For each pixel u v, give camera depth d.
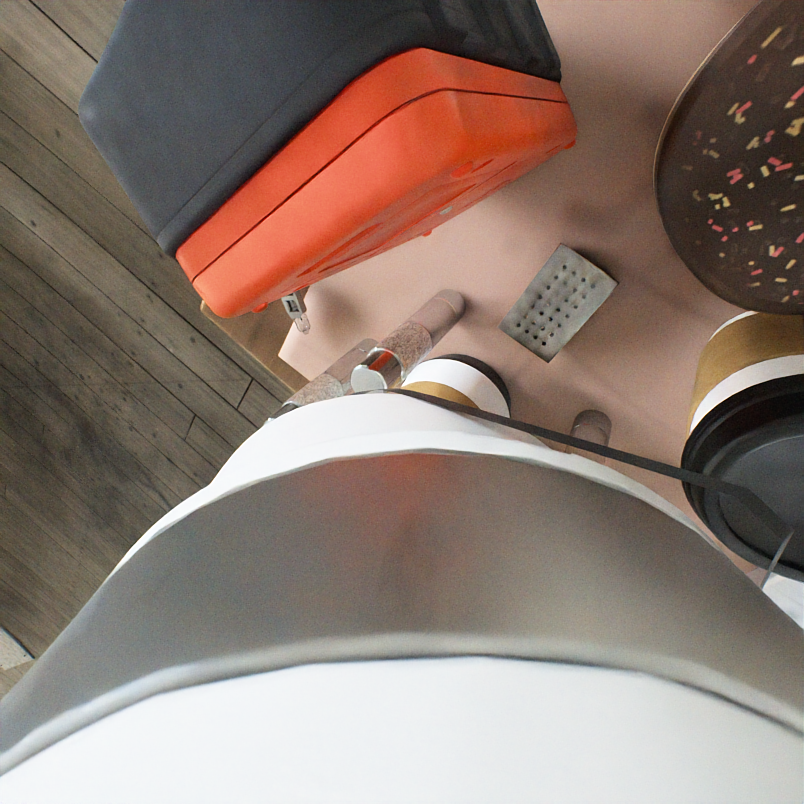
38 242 1.436
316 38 0.085
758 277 0.144
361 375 0.201
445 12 0.090
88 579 2.525
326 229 0.103
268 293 0.125
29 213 1.392
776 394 0.136
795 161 0.132
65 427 1.884
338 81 0.087
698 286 0.220
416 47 0.089
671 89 0.194
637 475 0.274
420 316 0.238
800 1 0.123
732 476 0.143
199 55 0.096
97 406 1.712
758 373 0.150
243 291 0.121
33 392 1.868
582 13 0.195
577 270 0.228
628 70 0.197
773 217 0.137
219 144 0.103
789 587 0.250
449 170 0.096
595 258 0.233
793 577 0.149
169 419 1.559
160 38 0.099
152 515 1.902
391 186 0.093
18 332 1.714
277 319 0.338
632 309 0.236
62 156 1.236
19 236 1.460
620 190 0.216
